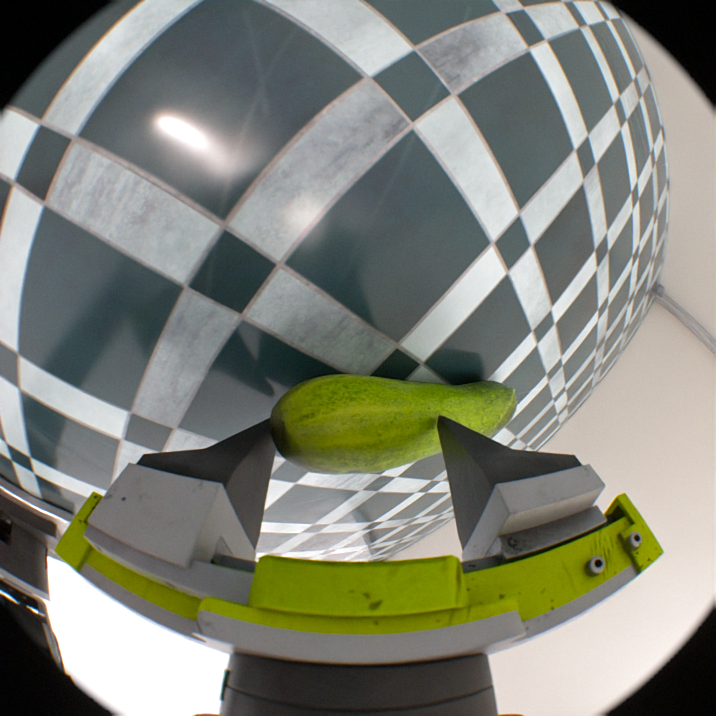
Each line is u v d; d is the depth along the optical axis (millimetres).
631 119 86
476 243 121
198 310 92
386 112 72
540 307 174
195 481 65
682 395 276
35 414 72
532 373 232
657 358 343
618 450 357
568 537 52
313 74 56
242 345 108
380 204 94
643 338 379
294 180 78
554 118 85
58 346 68
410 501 313
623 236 172
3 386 53
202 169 64
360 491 236
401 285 120
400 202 96
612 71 53
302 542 283
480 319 155
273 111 61
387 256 109
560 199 121
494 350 180
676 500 212
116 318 78
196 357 103
